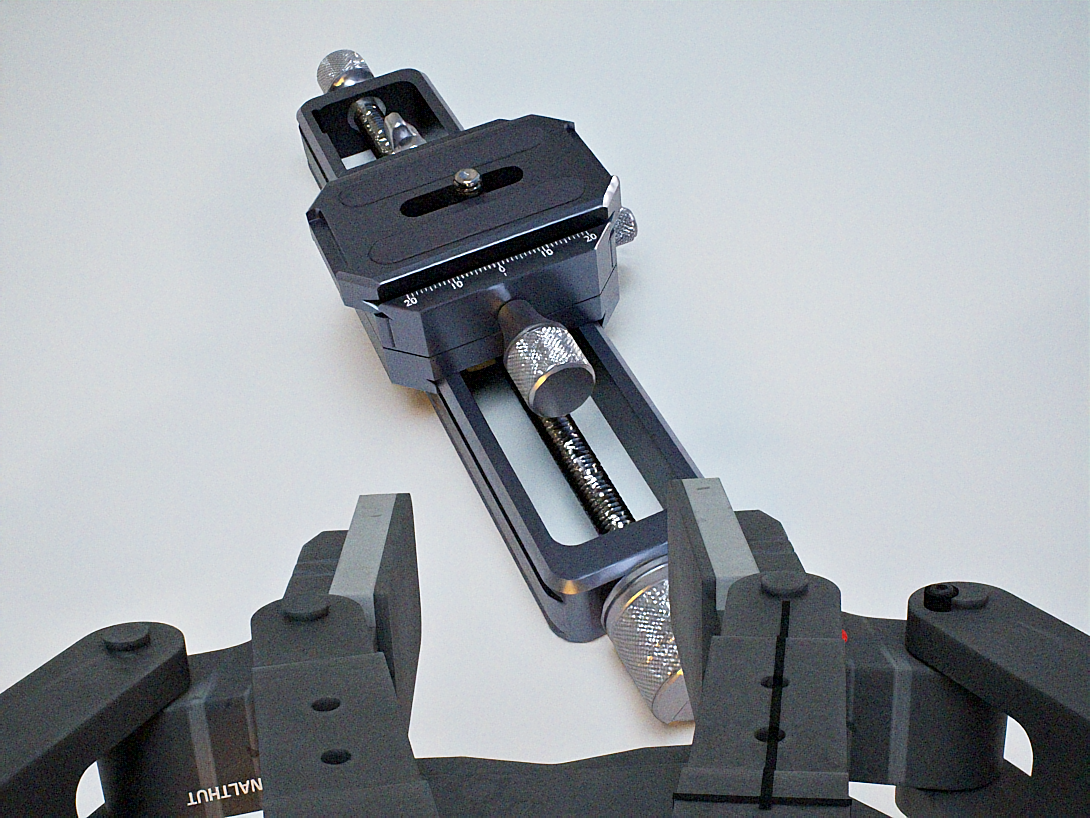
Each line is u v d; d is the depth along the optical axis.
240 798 0.140
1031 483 0.283
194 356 0.332
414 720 0.259
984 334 0.313
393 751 0.106
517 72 0.401
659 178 0.361
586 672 0.263
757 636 0.134
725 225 0.346
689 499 0.176
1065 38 0.392
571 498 0.292
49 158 0.397
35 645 0.278
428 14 0.428
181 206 0.373
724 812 0.091
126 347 0.337
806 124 0.372
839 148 0.364
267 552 0.289
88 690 0.128
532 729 0.256
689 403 0.307
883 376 0.307
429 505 0.294
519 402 0.312
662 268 0.338
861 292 0.326
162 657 0.135
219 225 0.366
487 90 0.396
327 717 0.112
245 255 0.356
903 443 0.293
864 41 0.398
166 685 0.134
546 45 0.409
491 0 0.430
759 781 0.095
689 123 0.376
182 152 0.391
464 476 0.299
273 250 0.356
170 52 0.430
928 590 0.138
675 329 0.323
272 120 0.397
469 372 0.320
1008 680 0.123
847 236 0.340
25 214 0.379
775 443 0.297
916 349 0.312
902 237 0.338
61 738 0.119
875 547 0.276
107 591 0.286
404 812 0.093
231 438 0.313
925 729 0.137
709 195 0.355
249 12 0.441
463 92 0.396
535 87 0.395
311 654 0.135
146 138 0.398
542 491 0.294
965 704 0.135
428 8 0.431
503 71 0.402
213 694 0.137
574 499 0.292
